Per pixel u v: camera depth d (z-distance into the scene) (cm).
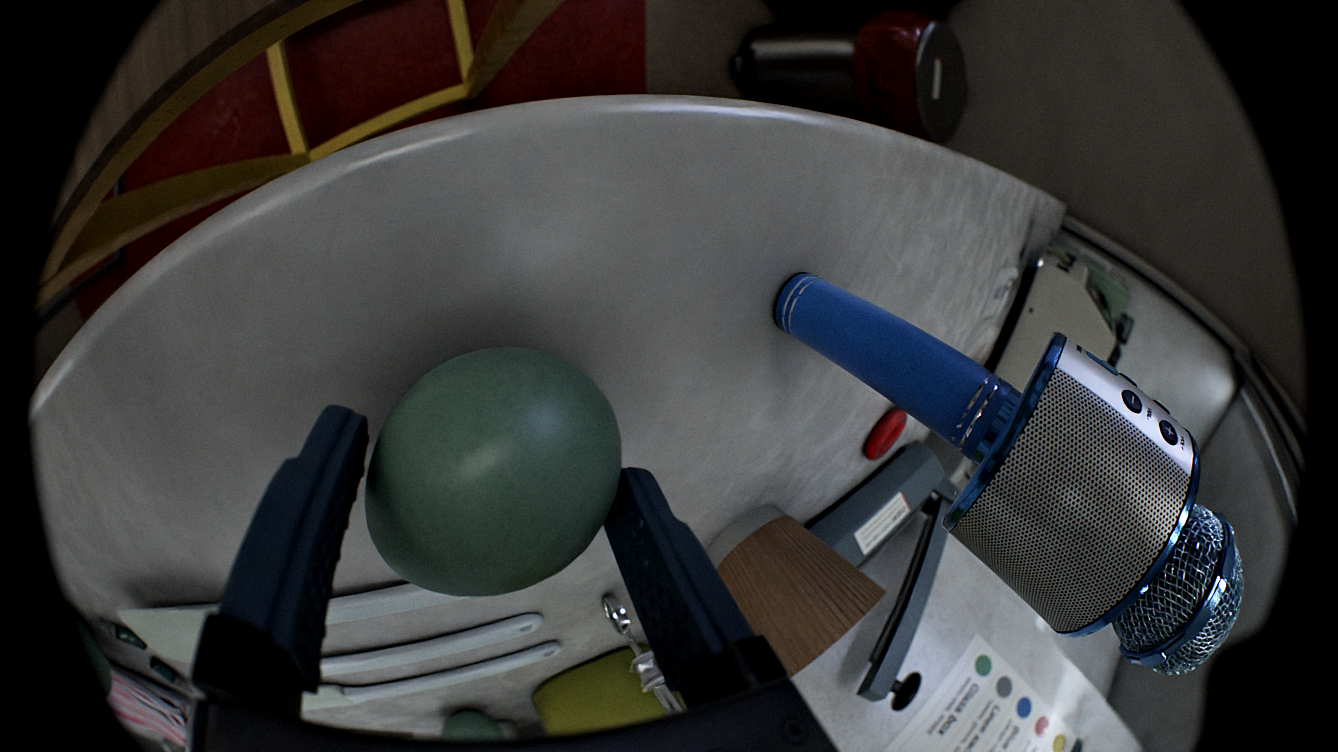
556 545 7.3
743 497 24.9
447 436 6.3
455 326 9.4
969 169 19.2
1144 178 33.5
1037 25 37.3
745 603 23.0
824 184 13.5
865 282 18.8
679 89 94.4
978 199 22.2
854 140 12.9
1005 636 30.4
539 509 6.8
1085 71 33.7
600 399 8.6
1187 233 26.7
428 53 56.4
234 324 5.4
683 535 8.5
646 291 12.2
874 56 59.5
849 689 30.5
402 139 6.3
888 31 53.8
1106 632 32.9
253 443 6.9
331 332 7.4
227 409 6.0
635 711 25.9
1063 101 44.8
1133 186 37.6
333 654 12.7
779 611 20.9
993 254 30.8
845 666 32.6
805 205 13.6
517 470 6.6
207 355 5.1
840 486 37.4
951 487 41.3
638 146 9.3
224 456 6.3
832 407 24.8
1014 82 54.4
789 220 13.6
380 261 7.4
